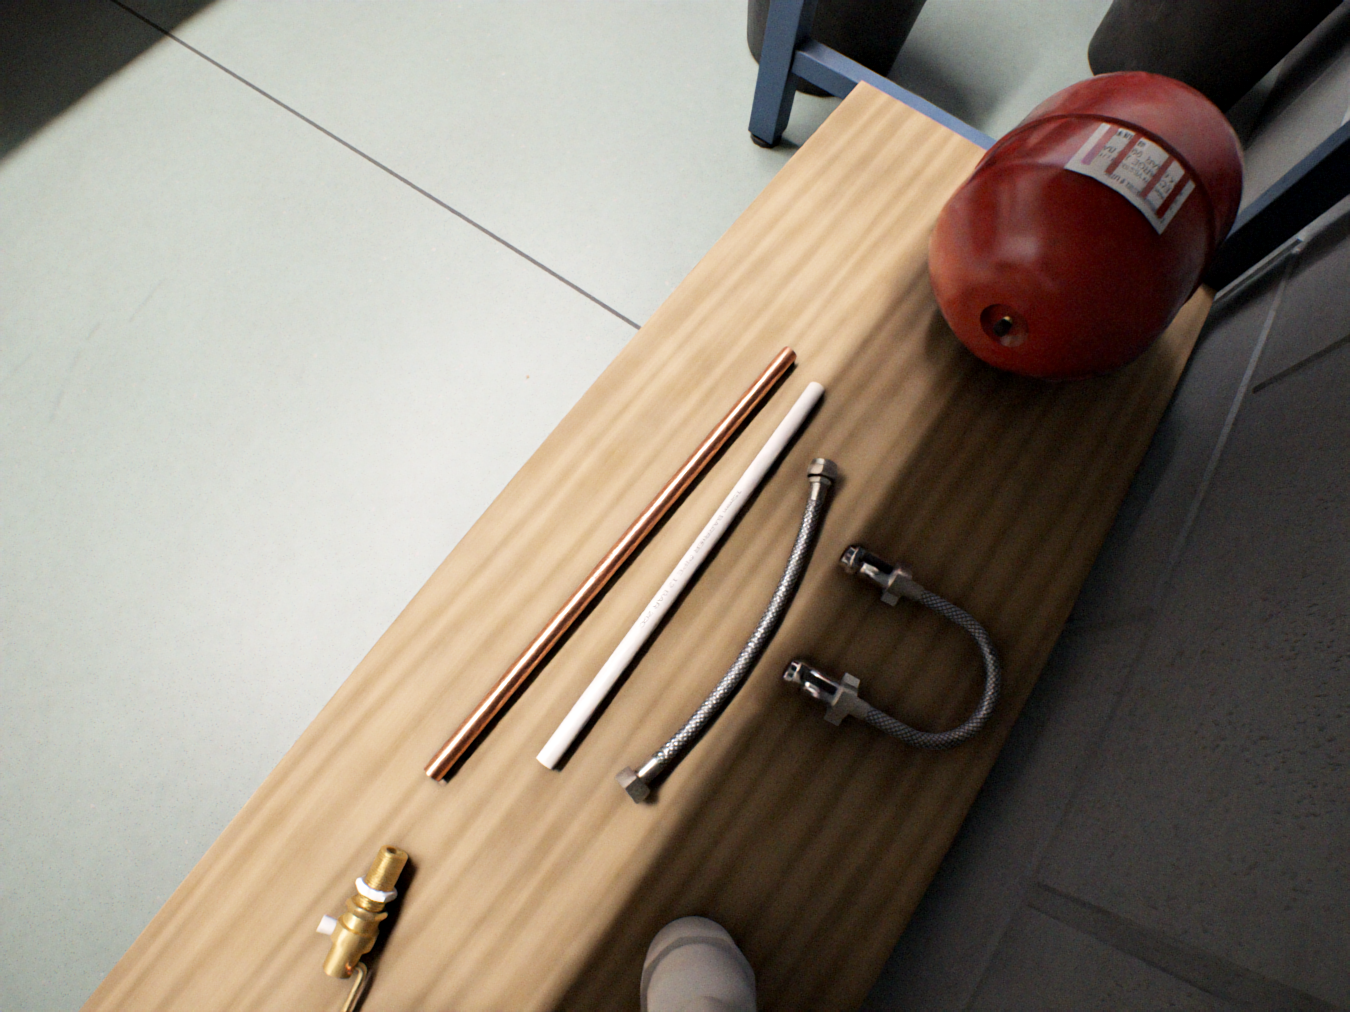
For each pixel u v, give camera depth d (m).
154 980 0.413
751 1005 0.353
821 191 0.643
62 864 0.564
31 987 0.533
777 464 0.552
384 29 0.892
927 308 0.609
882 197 0.646
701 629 0.508
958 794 0.482
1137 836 0.348
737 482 0.546
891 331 0.598
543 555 0.518
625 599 0.512
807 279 0.610
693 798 0.472
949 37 0.953
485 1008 0.423
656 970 0.381
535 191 0.817
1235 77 0.834
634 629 0.492
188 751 0.602
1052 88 0.935
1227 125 0.444
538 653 0.482
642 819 0.465
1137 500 0.593
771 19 0.698
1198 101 0.439
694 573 0.512
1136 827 0.353
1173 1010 0.265
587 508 0.532
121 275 0.750
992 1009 0.361
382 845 0.449
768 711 0.493
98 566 0.647
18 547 0.648
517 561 0.516
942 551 0.538
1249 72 0.827
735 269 0.608
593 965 0.435
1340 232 0.530
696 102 0.879
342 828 0.451
